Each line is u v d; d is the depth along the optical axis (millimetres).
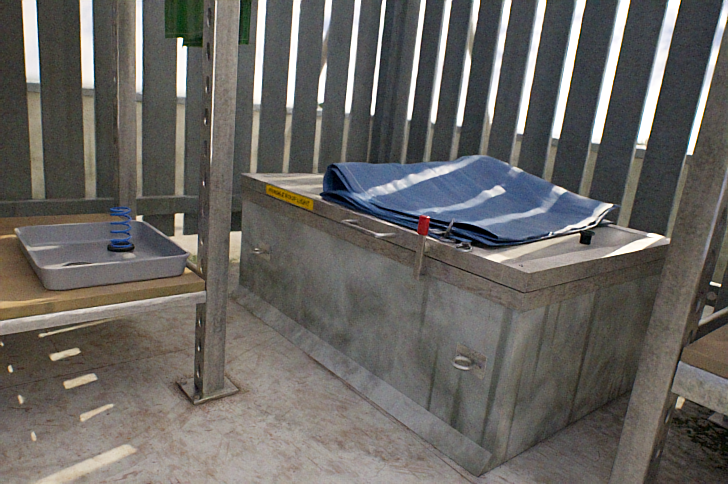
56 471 739
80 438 812
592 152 2250
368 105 1928
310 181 1387
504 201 1243
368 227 1005
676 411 1084
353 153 1940
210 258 896
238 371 1056
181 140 2638
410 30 1846
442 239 871
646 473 668
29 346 1066
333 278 1115
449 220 1008
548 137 1519
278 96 1688
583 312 906
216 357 953
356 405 981
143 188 1495
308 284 1190
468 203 1212
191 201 1561
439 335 895
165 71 1451
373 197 1100
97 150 1393
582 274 854
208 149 853
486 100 1672
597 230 1133
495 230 958
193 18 1026
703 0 1200
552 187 1297
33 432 814
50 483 716
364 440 881
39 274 804
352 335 1080
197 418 892
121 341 1127
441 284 882
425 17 1837
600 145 1406
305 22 1682
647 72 1303
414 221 959
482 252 833
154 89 1445
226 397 962
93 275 813
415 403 953
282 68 1672
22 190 1308
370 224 1000
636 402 671
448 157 1809
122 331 1172
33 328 749
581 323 912
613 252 931
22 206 1291
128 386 964
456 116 1776
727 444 984
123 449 798
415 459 847
